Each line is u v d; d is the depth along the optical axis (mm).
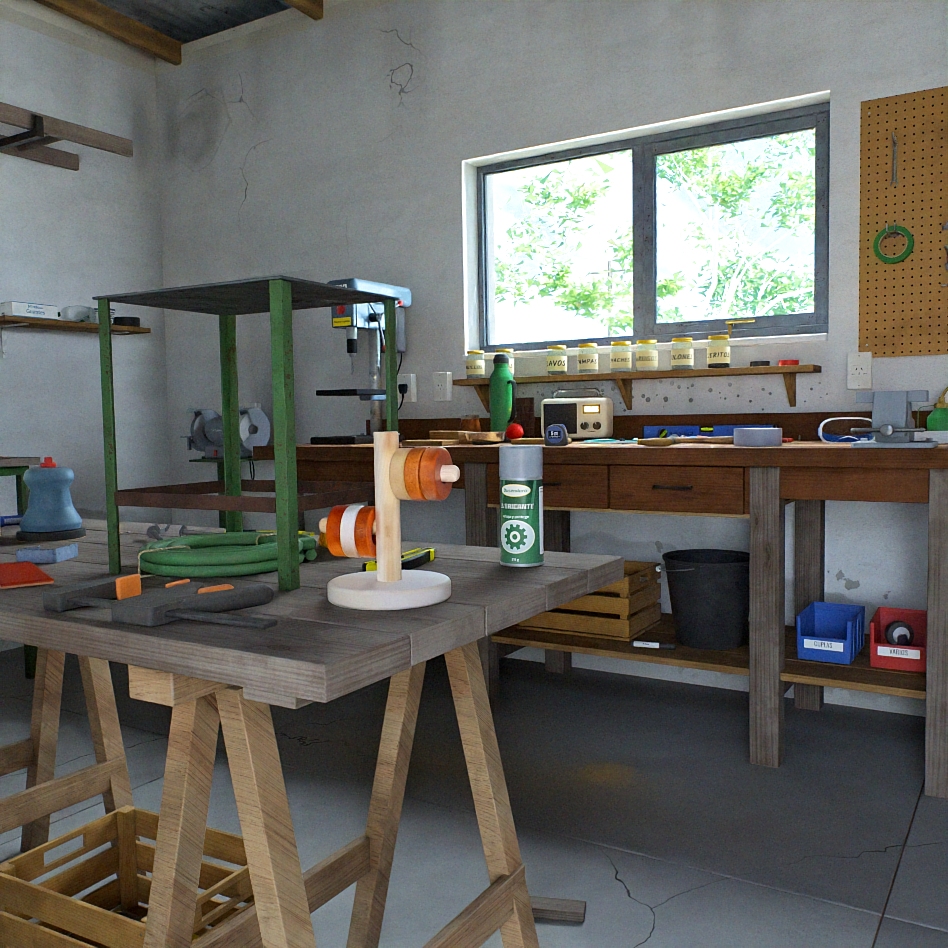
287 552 1172
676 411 3264
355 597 1048
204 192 4438
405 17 3765
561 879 1924
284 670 845
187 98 4459
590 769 2518
